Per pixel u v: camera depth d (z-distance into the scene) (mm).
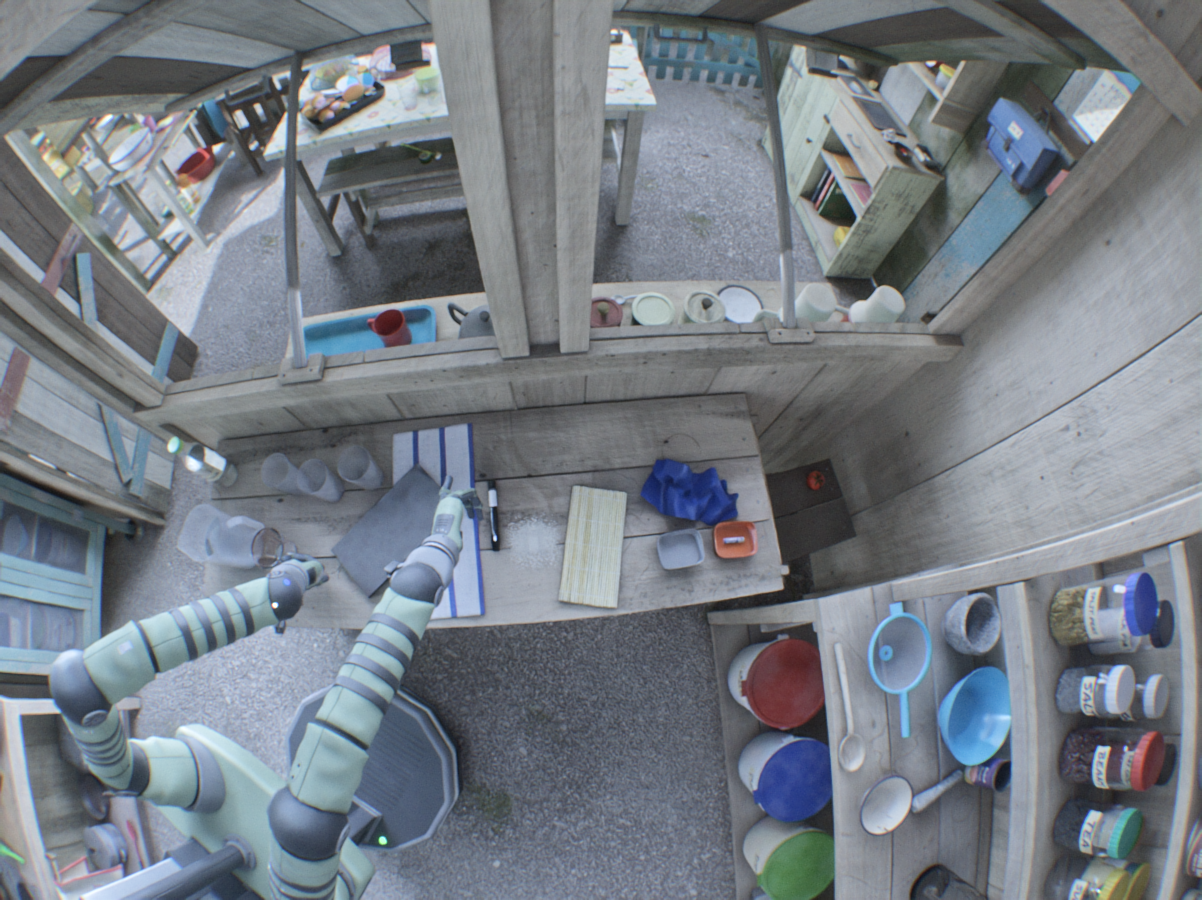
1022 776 468
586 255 630
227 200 2477
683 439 1103
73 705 311
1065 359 648
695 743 1593
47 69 212
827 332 924
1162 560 307
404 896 1287
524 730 1588
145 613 1578
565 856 1411
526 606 961
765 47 740
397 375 845
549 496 1043
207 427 978
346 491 1023
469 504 908
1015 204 1294
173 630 469
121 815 1069
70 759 990
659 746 1587
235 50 513
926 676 847
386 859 1345
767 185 2621
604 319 1195
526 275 691
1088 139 858
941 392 1045
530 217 582
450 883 1332
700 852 1429
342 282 2226
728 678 1599
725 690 1593
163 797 527
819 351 927
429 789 1267
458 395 1022
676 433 1107
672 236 2405
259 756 1436
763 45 739
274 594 636
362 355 847
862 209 1977
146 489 1605
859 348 925
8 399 824
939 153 1628
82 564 1332
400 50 753
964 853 677
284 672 1582
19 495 974
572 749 1571
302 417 1012
